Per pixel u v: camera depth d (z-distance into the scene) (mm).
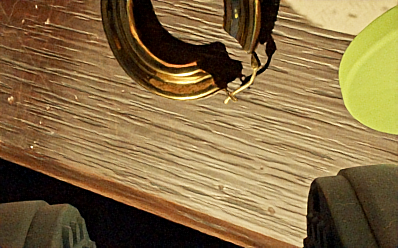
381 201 80
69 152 245
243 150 213
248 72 207
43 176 1325
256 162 212
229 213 221
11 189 1371
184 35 214
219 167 219
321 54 196
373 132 193
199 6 210
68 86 239
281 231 213
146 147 230
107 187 247
